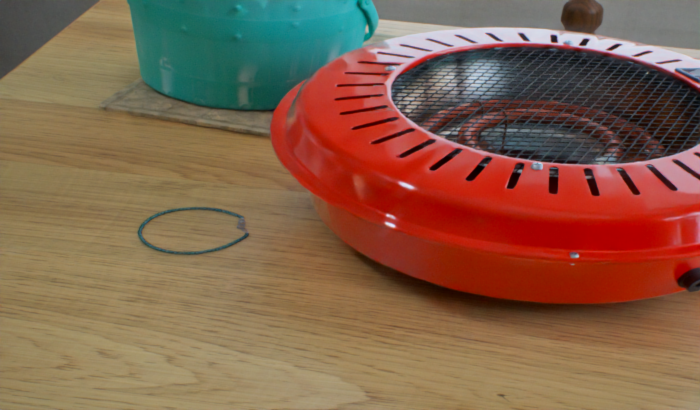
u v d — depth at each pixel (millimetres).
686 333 782
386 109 819
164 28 997
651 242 740
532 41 938
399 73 873
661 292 789
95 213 871
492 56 916
